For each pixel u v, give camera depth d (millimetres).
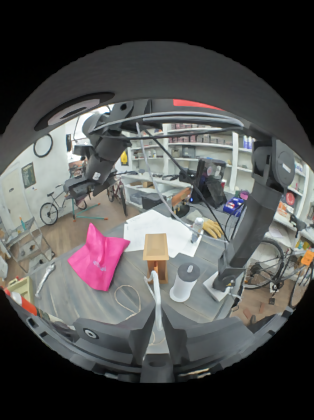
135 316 51
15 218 1200
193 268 215
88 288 282
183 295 235
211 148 1448
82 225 2173
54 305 163
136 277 346
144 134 1979
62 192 2292
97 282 309
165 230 575
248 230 145
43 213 2082
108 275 317
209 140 1231
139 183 2685
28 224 772
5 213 796
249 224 145
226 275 197
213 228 514
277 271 451
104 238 507
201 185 749
